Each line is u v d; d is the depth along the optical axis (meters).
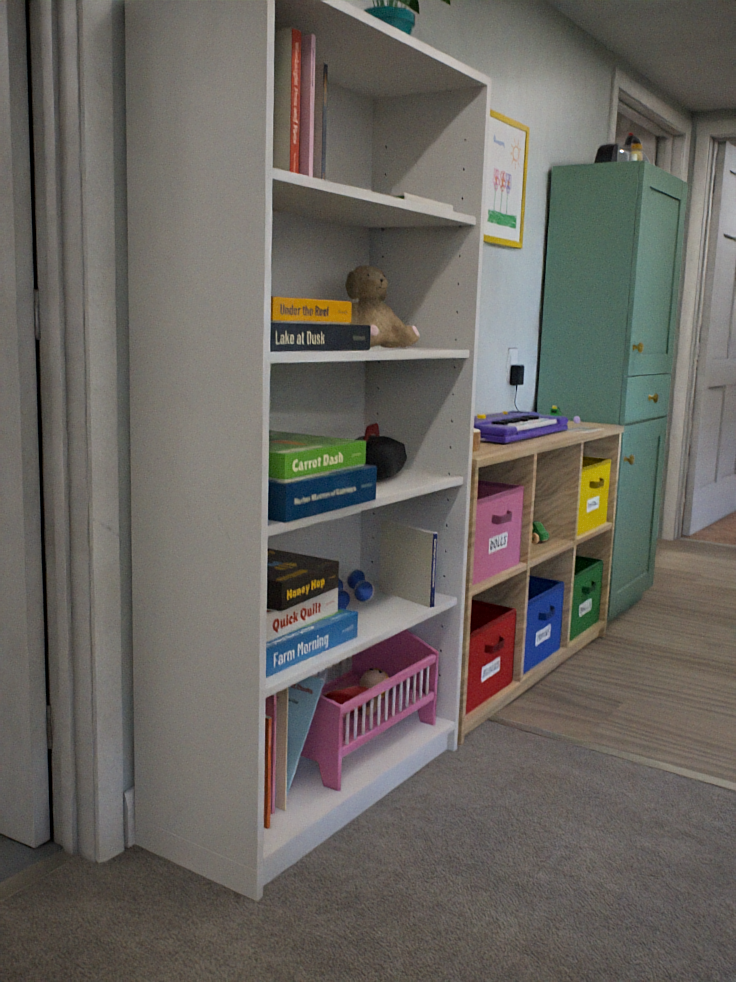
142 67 1.607
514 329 3.121
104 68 1.592
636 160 3.019
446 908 1.711
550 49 3.090
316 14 1.626
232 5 1.484
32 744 1.810
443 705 2.342
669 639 3.246
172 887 1.747
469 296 2.158
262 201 1.501
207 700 1.717
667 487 4.761
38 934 1.603
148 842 1.862
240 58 1.489
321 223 2.119
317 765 2.079
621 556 3.335
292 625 1.823
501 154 2.858
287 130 1.643
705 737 2.470
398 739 2.222
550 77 3.116
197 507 1.668
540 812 2.061
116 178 1.662
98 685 1.758
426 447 2.273
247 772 1.684
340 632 1.913
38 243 1.676
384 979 1.521
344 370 2.265
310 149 1.680
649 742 2.429
